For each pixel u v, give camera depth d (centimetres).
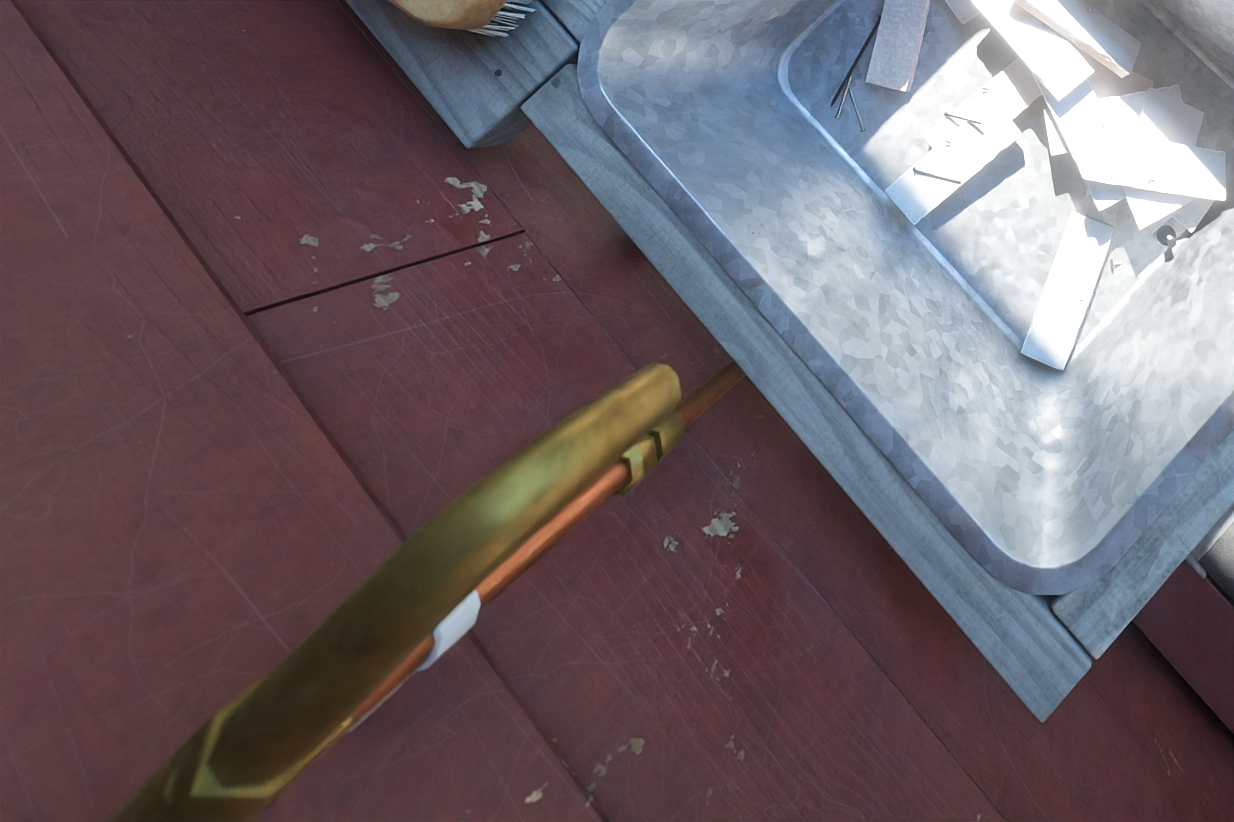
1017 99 52.0
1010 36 48.7
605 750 22.0
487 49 36.0
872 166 53.7
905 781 28.4
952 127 52.2
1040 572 30.9
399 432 24.4
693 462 32.4
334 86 33.4
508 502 12.2
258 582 18.6
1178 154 48.2
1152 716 45.4
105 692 15.6
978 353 45.1
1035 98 52.2
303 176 28.9
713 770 23.7
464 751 19.1
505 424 27.4
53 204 21.5
